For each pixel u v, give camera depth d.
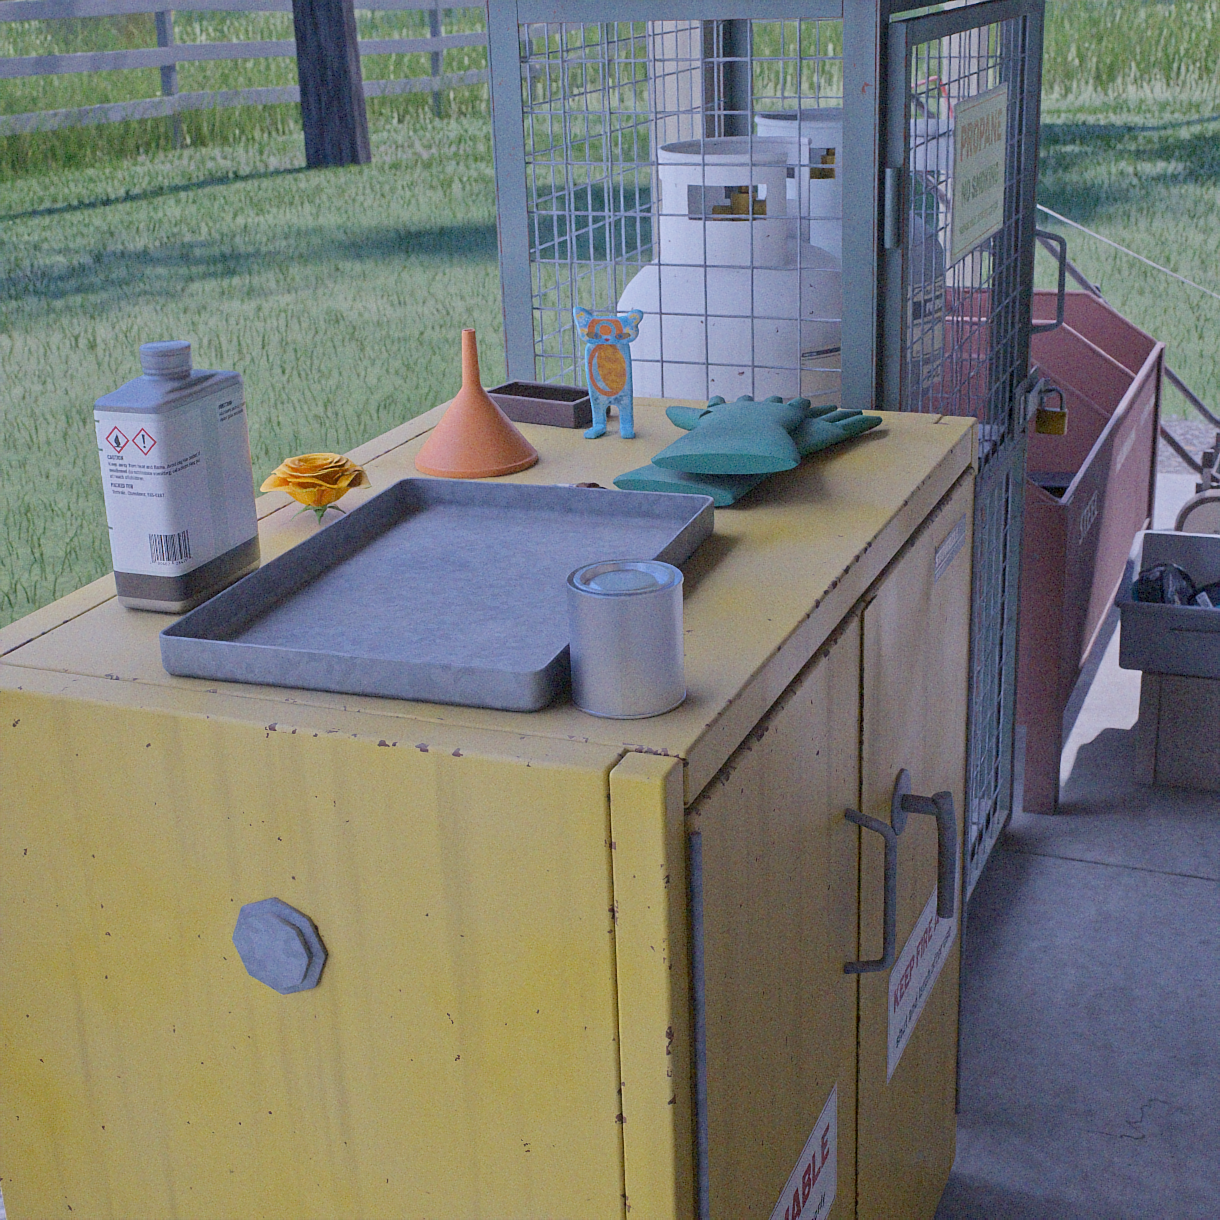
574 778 1.113
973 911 2.724
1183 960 2.576
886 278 1.940
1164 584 3.013
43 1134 1.398
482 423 1.726
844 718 1.453
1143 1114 2.249
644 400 1.974
